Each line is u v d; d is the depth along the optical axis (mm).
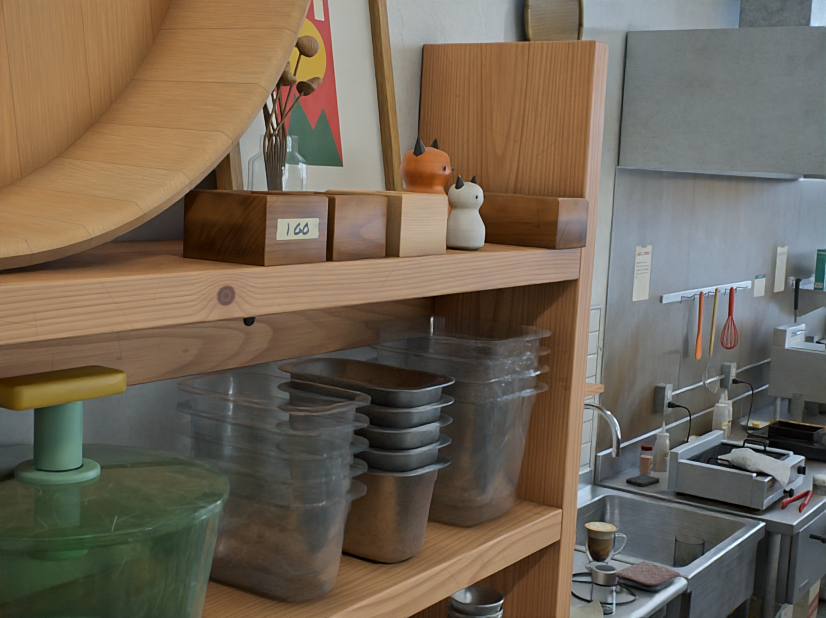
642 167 4069
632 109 3882
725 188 4816
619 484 4040
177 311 806
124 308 766
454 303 1422
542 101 1334
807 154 3568
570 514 1373
